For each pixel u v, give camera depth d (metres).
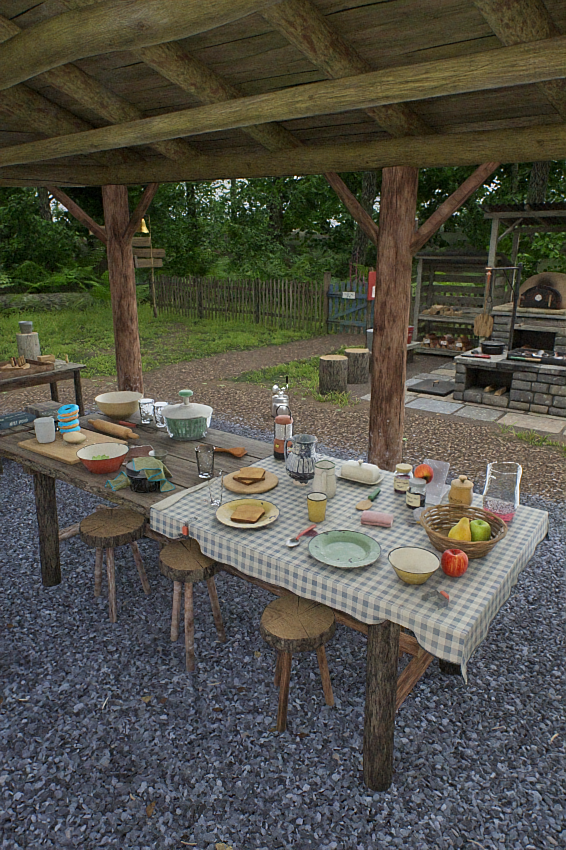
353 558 1.714
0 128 4.149
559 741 1.988
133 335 4.932
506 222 8.028
